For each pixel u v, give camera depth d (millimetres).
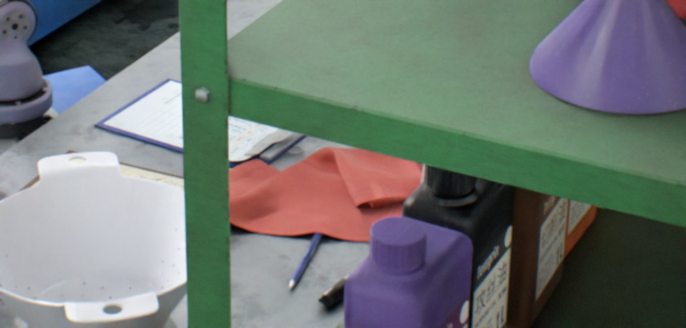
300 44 1180
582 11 1115
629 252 1577
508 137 1053
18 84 2301
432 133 1071
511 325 1452
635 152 1035
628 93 1079
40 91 2342
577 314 1482
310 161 2073
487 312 1369
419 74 1136
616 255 1573
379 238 1205
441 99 1102
